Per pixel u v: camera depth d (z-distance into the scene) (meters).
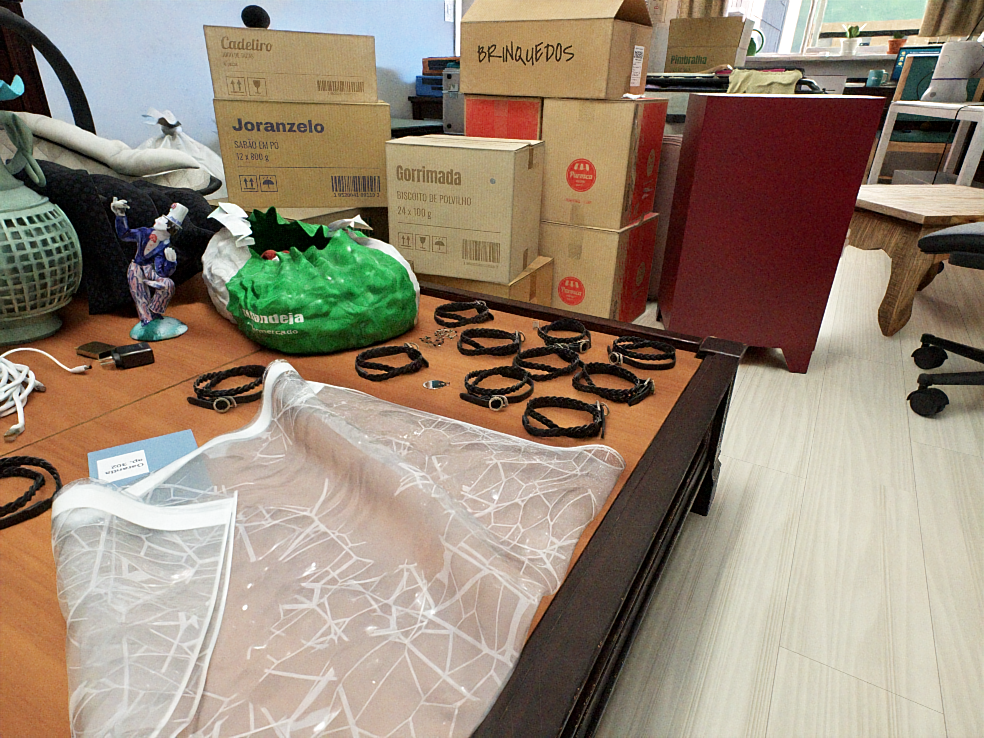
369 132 1.748
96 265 1.180
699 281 1.738
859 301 2.425
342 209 1.788
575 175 1.855
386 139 1.764
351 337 1.062
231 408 0.879
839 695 0.851
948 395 1.694
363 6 2.975
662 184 2.168
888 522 1.191
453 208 1.645
